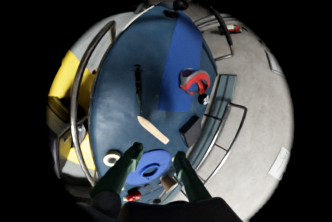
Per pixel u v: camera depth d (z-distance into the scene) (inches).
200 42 7.49
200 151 22.02
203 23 15.23
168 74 7.22
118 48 3.31
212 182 16.76
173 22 3.82
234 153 14.39
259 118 10.08
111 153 5.93
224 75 17.48
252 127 11.57
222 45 16.28
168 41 5.27
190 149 26.12
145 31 3.46
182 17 3.41
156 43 4.80
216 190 14.76
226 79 17.05
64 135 2.24
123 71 4.61
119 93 5.18
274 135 5.98
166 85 7.68
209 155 20.09
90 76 5.46
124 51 3.75
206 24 14.81
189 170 2.90
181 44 6.16
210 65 11.80
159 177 15.82
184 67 8.12
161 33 4.32
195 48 7.63
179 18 3.45
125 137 7.03
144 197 16.56
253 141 10.87
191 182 2.14
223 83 17.98
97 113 4.49
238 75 14.21
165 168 15.01
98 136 5.05
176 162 3.92
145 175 11.22
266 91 7.67
